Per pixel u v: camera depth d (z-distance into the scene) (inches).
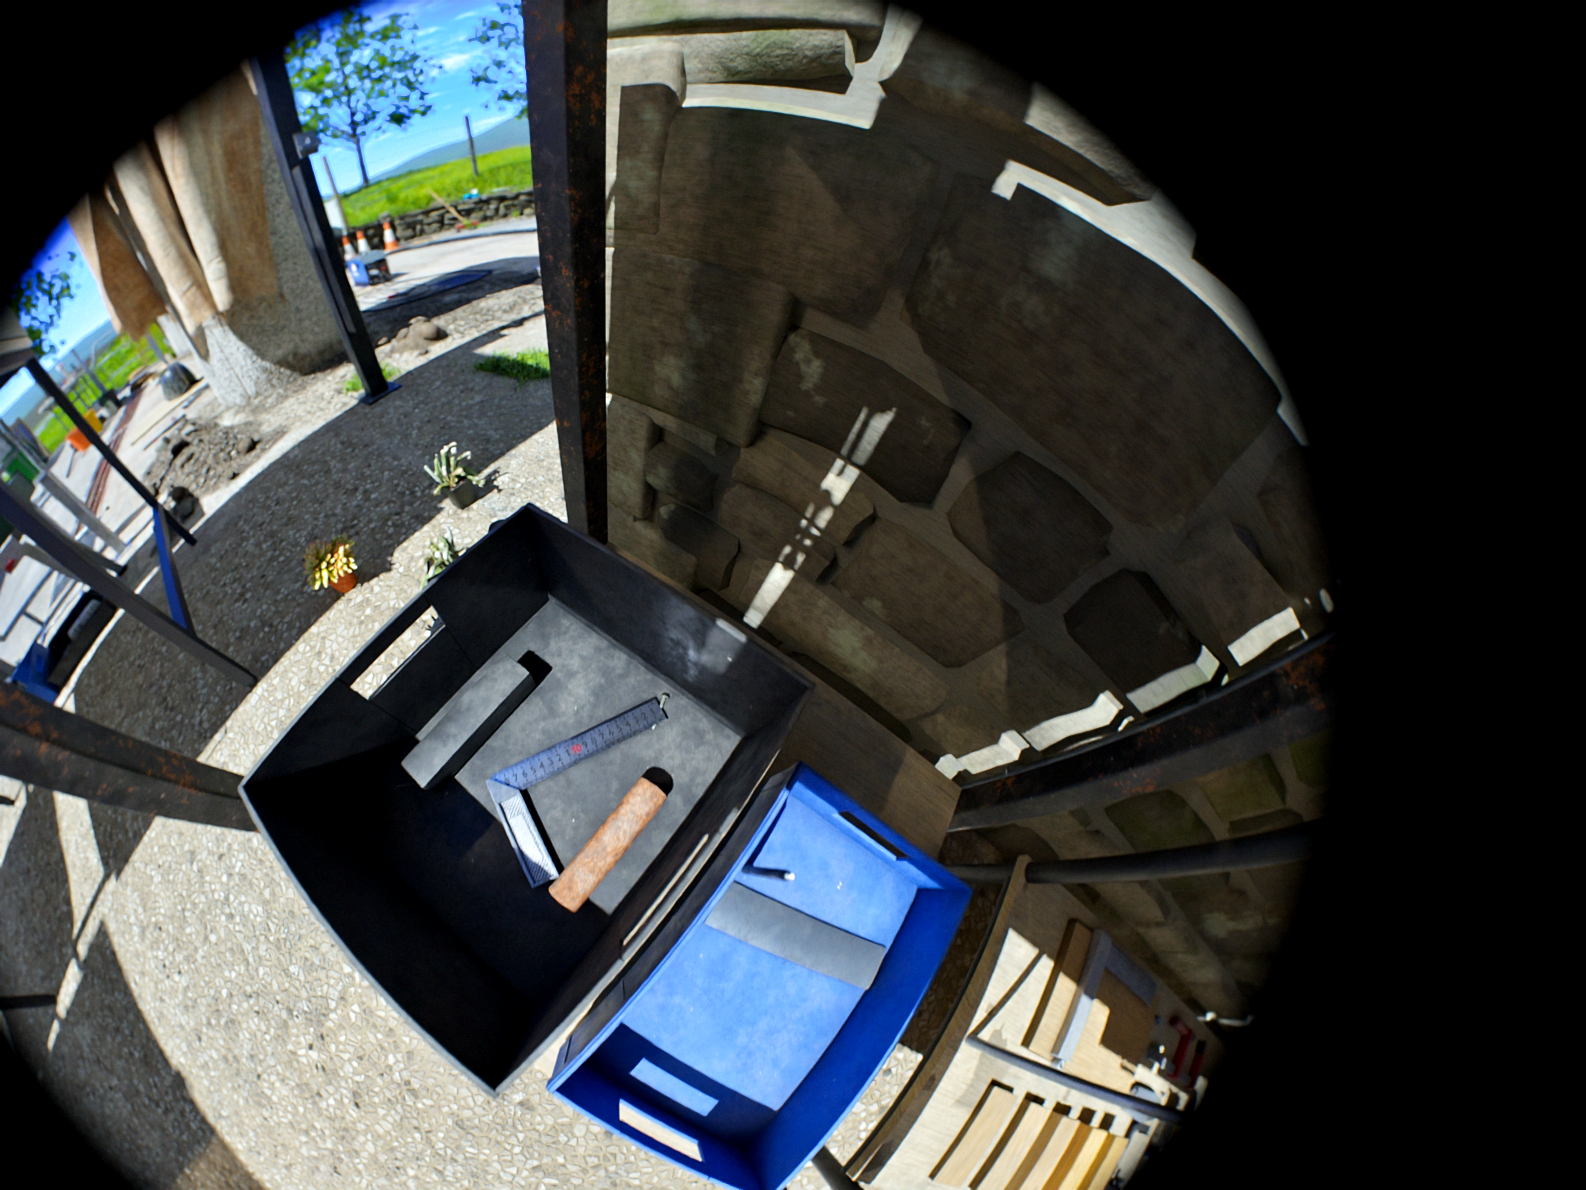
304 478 39.62
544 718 16.87
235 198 19.98
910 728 22.25
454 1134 14.70
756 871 12.69
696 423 16.31
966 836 23.78
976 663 15.64
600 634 18.40
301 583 32.29
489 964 12.55
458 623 14.59
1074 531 8.25
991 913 20.97
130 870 18.86
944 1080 9.94
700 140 6.18
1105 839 13.75
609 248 11.20
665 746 16.49
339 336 54.68
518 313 62.48
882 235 6.25
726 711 15.79
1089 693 11.16
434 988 8.81
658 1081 10.67
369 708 12.82
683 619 12.86
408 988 7.97
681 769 16.10
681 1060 11.07
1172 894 10.27
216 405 54.60
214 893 19.85
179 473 40.03
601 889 14.02
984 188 3.50
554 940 13.11
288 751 10.28
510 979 12.36
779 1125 9.15
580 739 16.29
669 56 3.76
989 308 5.95
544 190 6.51
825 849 14.67
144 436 57.00
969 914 21.15
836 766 16.66
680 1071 10.86
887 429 11.25
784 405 13.19
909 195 4.89
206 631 29.86
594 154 5.67
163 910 18.17
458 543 34.13
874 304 8.41
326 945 19.73
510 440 41.06
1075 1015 9.14
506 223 162.12
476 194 155.85
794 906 13.71
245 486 40.03
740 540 21.34
